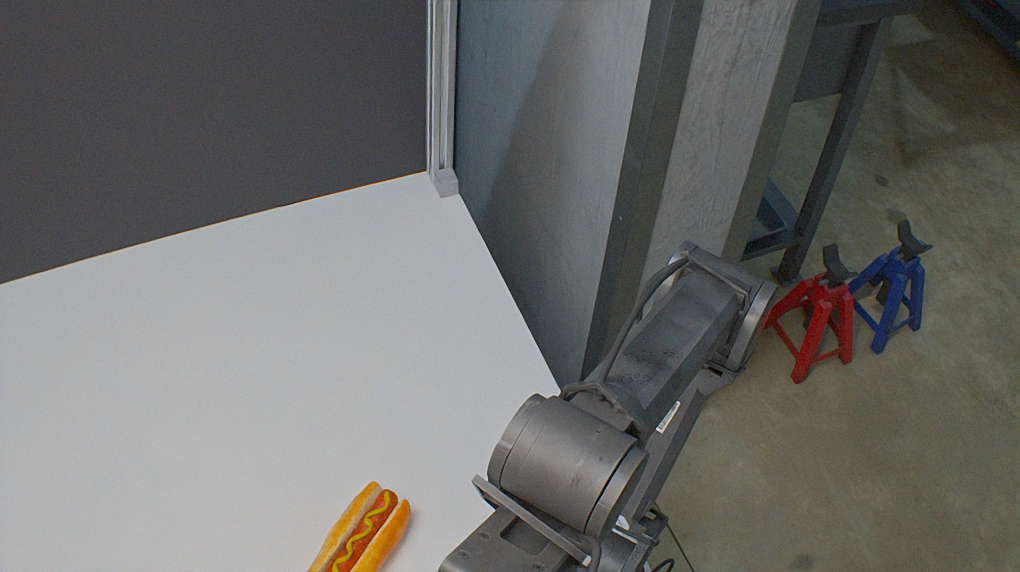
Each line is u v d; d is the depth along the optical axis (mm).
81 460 1071
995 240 2592
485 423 1138
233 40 1102
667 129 1352
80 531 1013
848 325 2202
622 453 507
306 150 1280
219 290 1241
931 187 2713
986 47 3248
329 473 1085
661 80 1271
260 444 1103
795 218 2350
